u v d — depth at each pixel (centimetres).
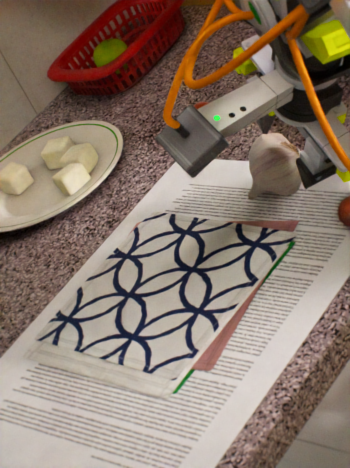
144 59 144.5
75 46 150.0
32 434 99.0
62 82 153.1
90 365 102.9
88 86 144.4
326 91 99.6
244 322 99.4
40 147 138.1
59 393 102.0
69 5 153.2
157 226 116.2
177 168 124.5
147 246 114.0
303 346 94.1
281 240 106.0
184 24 151.0
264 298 100.9
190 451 89.7
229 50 142.1
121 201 123.9
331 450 79.3
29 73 149.0
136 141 133.2
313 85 96.6
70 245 121.0
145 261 112.1
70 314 110.1
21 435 99.5
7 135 147.0
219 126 95.5
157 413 94.7
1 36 145.3
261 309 99.9
